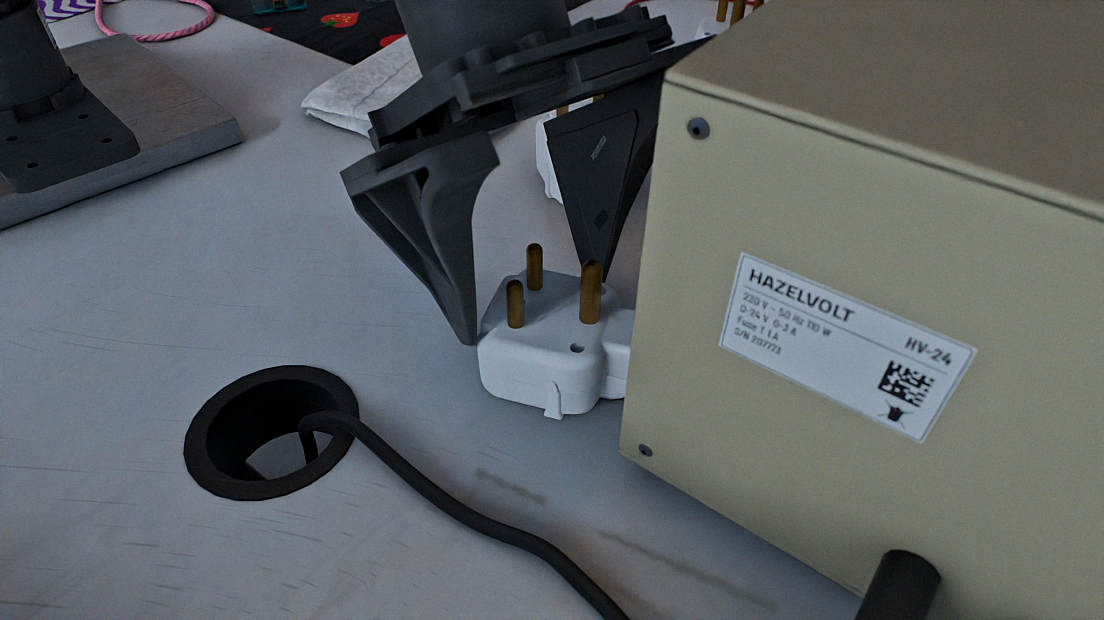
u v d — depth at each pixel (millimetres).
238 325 352
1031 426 169
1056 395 161
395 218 271
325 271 382
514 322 298
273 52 583
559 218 420
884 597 206
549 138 326
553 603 252
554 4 243
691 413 242
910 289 168
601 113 286
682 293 214
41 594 252
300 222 414
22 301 362
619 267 387
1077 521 175
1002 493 184
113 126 436
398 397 319
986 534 195
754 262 191
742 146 174
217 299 365
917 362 178
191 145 454
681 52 238
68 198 420
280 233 406
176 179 445
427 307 362
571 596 254
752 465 238
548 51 214
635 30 229
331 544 267
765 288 194
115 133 430
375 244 400
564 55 225
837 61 181
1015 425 171
